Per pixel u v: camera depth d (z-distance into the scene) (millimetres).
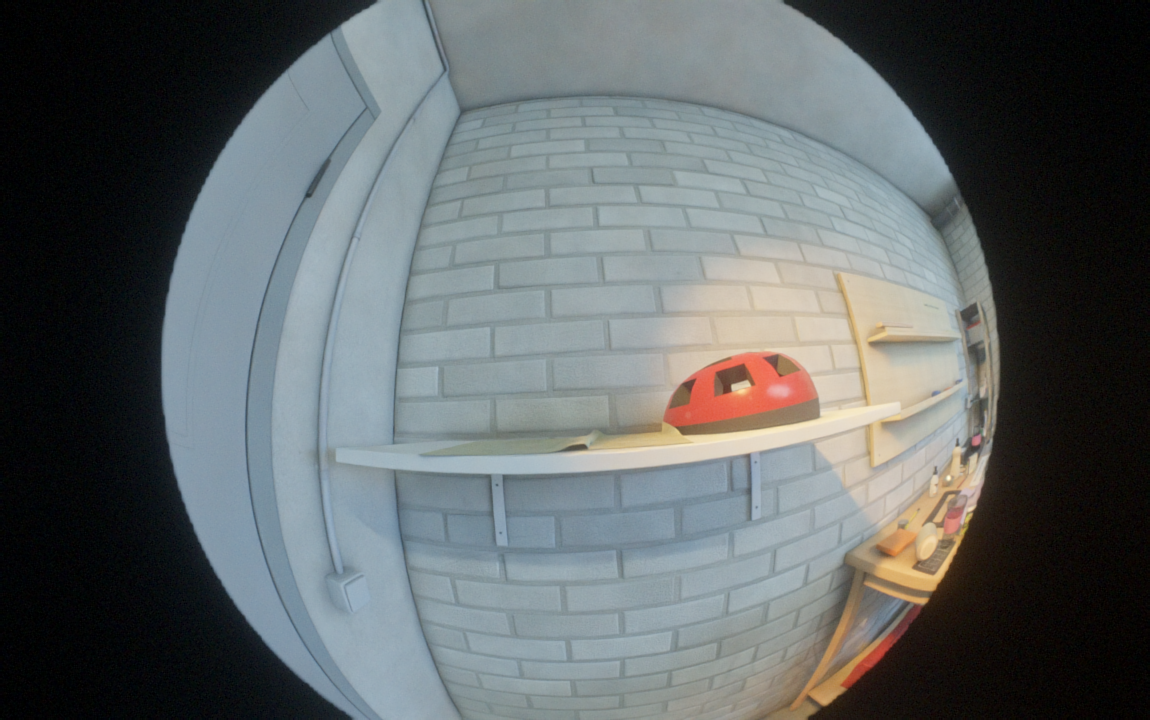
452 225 665
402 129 488
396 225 558
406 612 421
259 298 212
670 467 535
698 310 601
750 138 756
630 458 250
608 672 421
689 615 456
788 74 505
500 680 411
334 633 202
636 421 553
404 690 255
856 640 331
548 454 259
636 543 503
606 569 488
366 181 416
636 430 552
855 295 592
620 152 719
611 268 623
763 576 469
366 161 397
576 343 587
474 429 553
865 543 437
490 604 469
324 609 215
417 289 624
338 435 381
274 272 234
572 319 603
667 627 450
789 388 309
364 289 467
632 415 556
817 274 624
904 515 428
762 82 604
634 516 514
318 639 154
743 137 754
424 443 429
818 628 401
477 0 300
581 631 454
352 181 374
